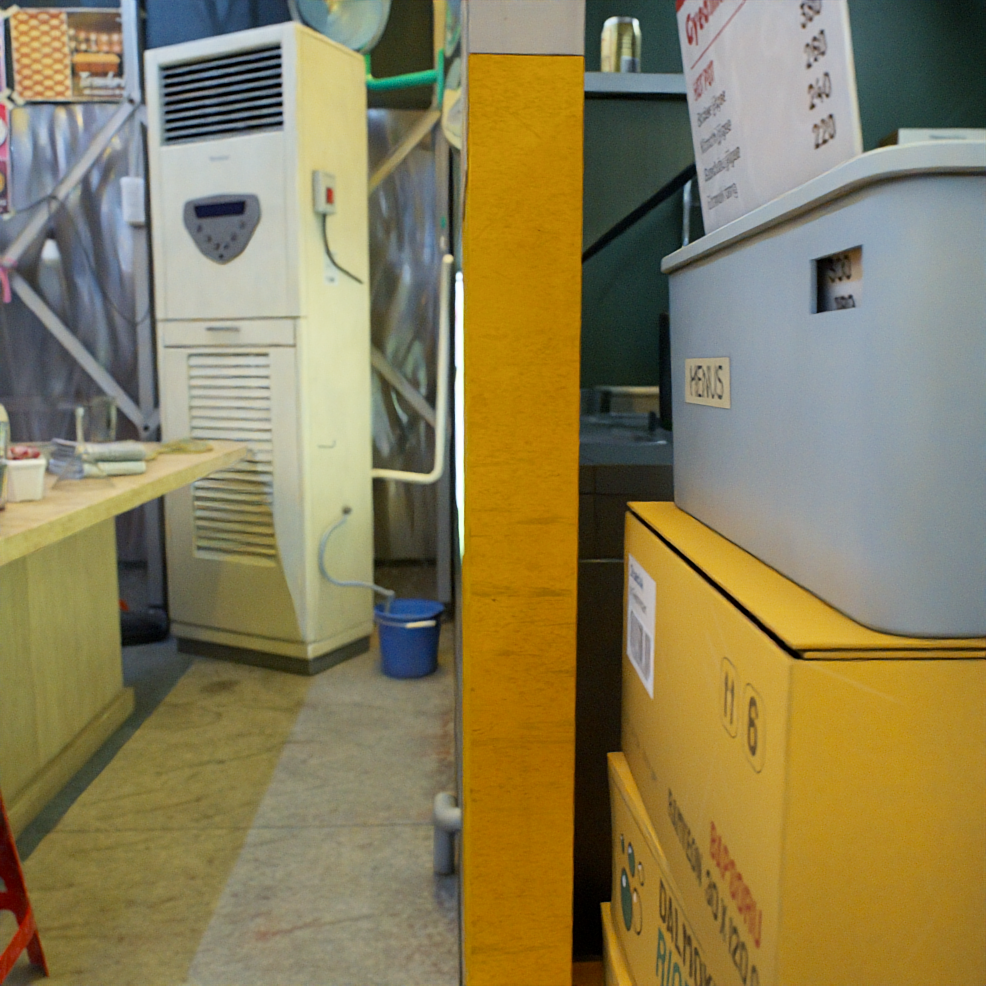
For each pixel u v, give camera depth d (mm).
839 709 373
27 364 4941
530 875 753
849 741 375
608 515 1232
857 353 380
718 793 475
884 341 362
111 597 2649
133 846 1989
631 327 3582
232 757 2442
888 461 368
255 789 2258
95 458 2054
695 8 554
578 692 1262
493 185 681
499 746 737
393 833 2048
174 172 3063
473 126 675
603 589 1245
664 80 1073
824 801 378
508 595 722
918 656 372
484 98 673
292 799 2207
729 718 455
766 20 450
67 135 4803
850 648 371
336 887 1835
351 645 3264
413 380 5052
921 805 379
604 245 2277
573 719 738
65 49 3449
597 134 1096
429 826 2079
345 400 3125
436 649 3101
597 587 1244
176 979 1559
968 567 368
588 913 1305
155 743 2531
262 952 1631
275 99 2874
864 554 383
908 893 384
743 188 523
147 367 3532
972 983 390
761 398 503
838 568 409
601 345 3586
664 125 1098
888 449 367
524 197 684
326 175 2911
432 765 2397
